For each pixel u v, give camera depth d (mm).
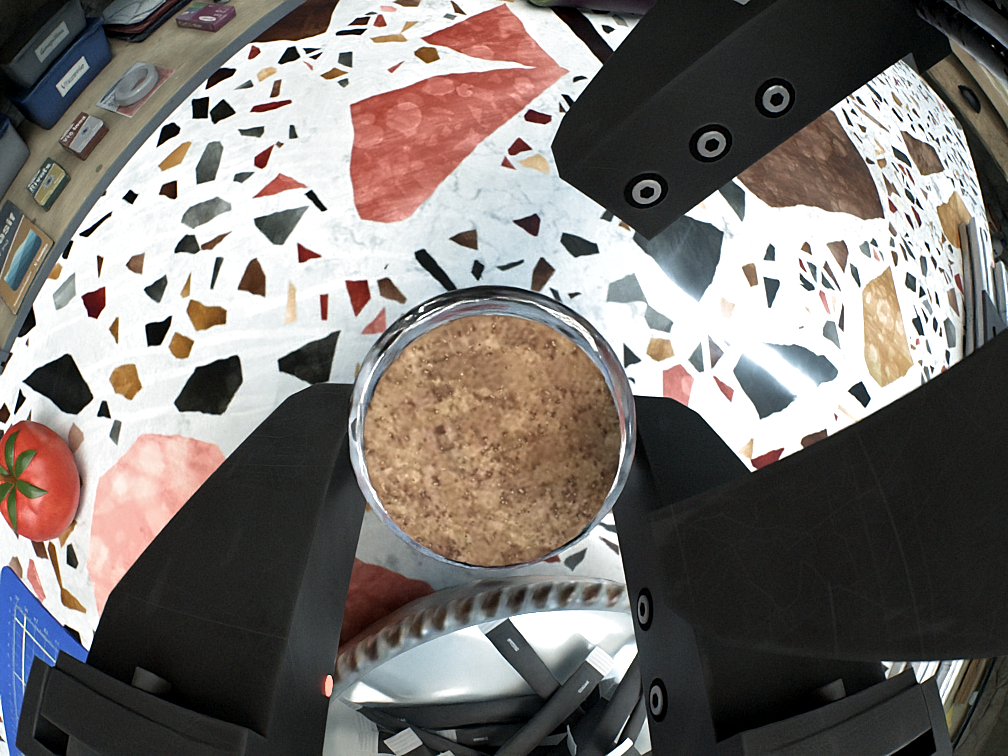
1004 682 824
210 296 193
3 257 386
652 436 90
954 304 298
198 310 191
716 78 57
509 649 165
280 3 547
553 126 242
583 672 164
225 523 66
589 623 186
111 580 158
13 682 115
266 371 192
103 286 183
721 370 229
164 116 497
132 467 172
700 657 54
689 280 236
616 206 81
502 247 221
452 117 232
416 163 223
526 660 164
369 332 203
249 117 214
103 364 177
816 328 248
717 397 226
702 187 78
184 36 508
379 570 185
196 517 66
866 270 270
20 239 397
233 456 78
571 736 137
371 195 216
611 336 222
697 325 231
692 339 229
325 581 71
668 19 62
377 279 208
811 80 55
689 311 232
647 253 234
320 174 214
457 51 244
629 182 76
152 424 178
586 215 233
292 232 206
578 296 223
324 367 197
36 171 422
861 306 261
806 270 256
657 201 80
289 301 200
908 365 263
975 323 286
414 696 167
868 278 269
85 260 183
